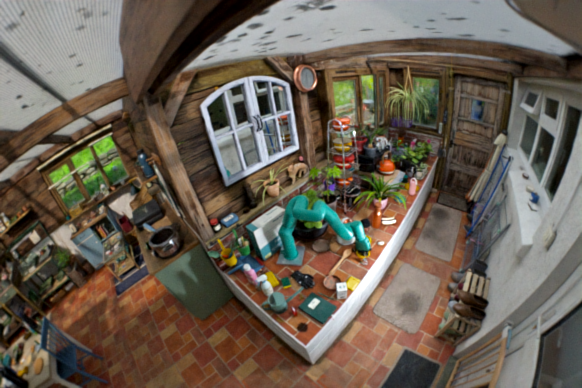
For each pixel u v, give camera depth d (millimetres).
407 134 3061
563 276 386
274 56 1348
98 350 1394
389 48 1029
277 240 1723
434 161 2711
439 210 2693
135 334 1667
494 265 1282
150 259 1460
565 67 294
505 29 341
